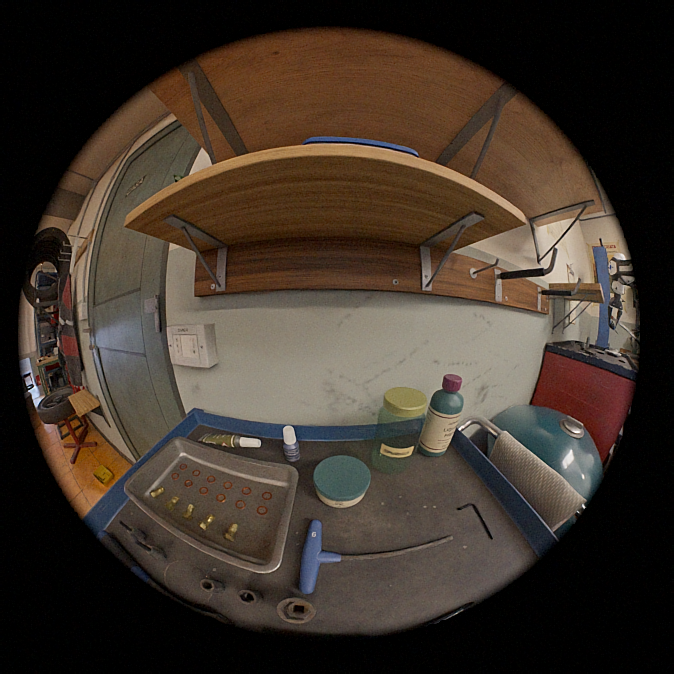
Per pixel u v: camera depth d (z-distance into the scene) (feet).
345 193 0.445
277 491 0.559
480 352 1.010
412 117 0.376
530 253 0.863
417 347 0.993
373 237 0.820
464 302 0.950
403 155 0.267
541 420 0.551
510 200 0.722
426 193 0.375
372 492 0.570
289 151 0.265
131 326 0.948
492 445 0.809
